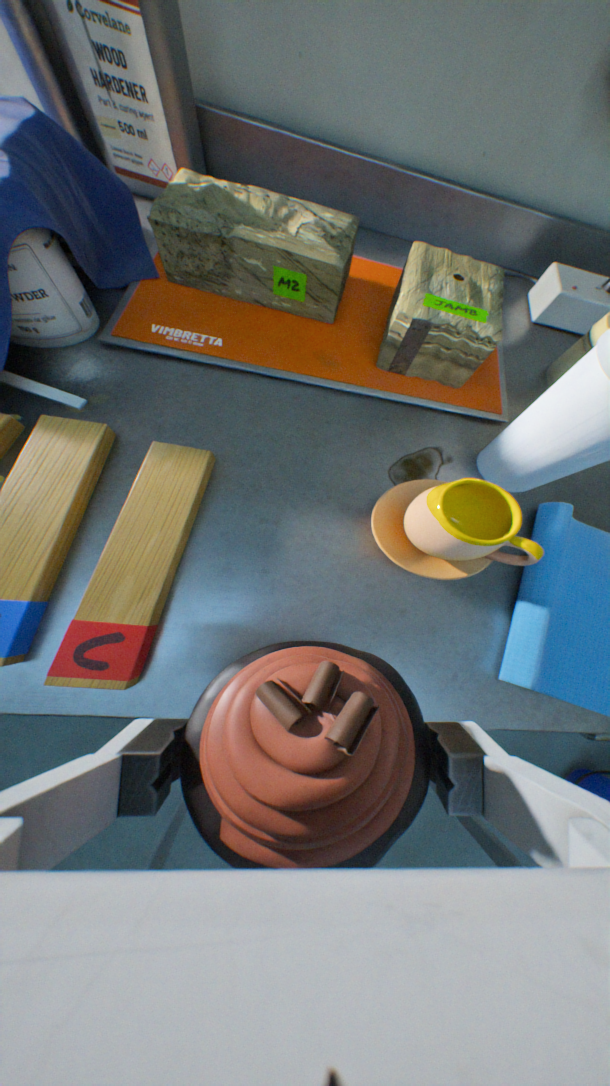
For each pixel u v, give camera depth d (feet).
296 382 0.847
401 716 0.233
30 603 0.526
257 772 0.175
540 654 0.634
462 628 0.700
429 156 0.981
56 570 0.576
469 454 0.876
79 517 0.617
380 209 1.090
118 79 0.760
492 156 0.969
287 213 0.796
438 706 0.634
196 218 0.721
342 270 0.763
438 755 0.232
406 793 0.210
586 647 0.736
